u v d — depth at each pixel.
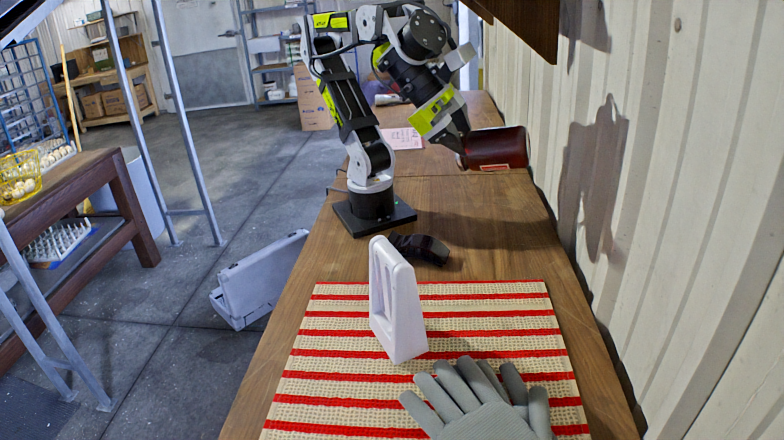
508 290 0.649
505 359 0.530
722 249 0.316
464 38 3.497
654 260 0.443
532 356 0.529
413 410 0.446
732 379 0.290
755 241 0.252
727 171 0.305
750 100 0.268
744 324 0.278
